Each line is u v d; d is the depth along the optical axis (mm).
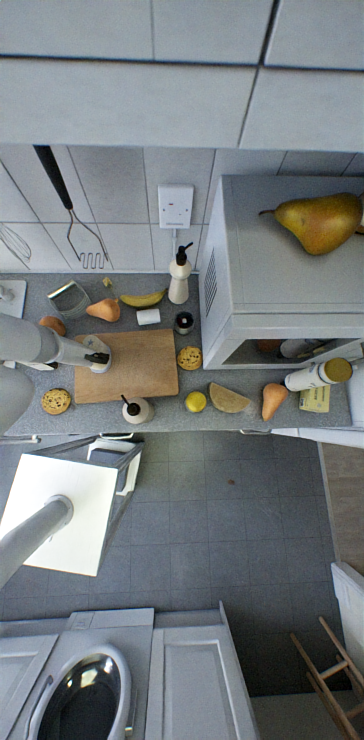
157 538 1270
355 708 974
